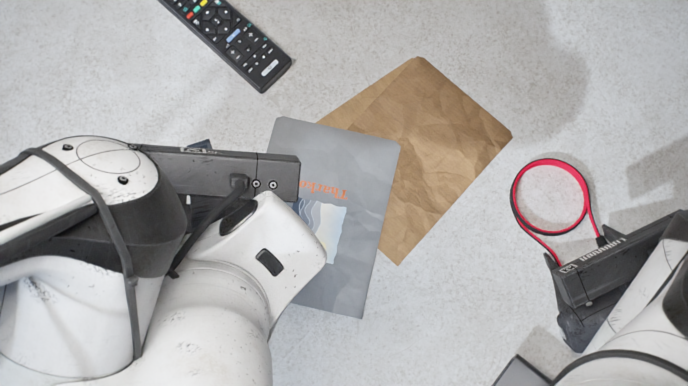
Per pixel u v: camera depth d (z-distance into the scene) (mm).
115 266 535
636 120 1069
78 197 527
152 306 585
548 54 1089
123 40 1086
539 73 1083
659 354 509
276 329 1000
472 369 992
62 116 1060
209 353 582
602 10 1105
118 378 579
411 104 1068
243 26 1072
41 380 562
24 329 551
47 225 498
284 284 687
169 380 566
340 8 1101
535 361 995
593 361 517
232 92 1071
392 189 1041
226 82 1074
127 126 1058
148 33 1088
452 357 995
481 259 1024
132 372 585
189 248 651
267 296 685
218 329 602
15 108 1061
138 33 1088
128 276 539
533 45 1092
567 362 995
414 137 1057
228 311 622
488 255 1025
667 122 1069
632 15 1104
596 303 897
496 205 1040
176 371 570
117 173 544
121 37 1087
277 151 1050
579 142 1061
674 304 535
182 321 607
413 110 1066
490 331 1003
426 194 1040
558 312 1009
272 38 1089
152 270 555
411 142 1055
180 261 650
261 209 668
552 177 1050
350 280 1014
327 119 1062
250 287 663
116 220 530
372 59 1084
